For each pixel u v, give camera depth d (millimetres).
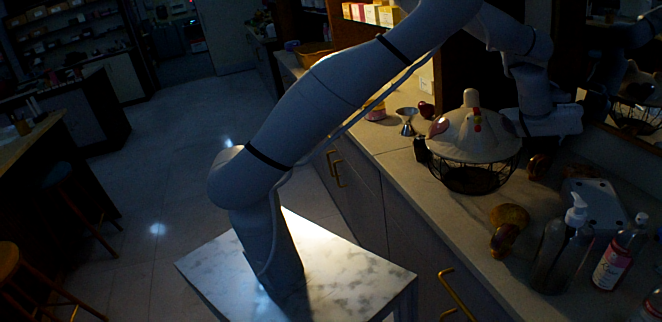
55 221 1806
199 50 8057
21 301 1253
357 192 1330
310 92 453
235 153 549
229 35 5142
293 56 2182
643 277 461
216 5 4836
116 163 3000
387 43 416
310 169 2486
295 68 1884
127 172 2803
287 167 512
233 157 501
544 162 722
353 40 1630
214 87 4849
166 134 3466
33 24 4056
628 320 354
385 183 951
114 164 2986
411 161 883
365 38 1642
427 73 1429
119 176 2755
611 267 424
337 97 451
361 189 1249
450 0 386
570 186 630
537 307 463
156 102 4641
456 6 394
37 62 2932
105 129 3105
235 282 701
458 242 613
